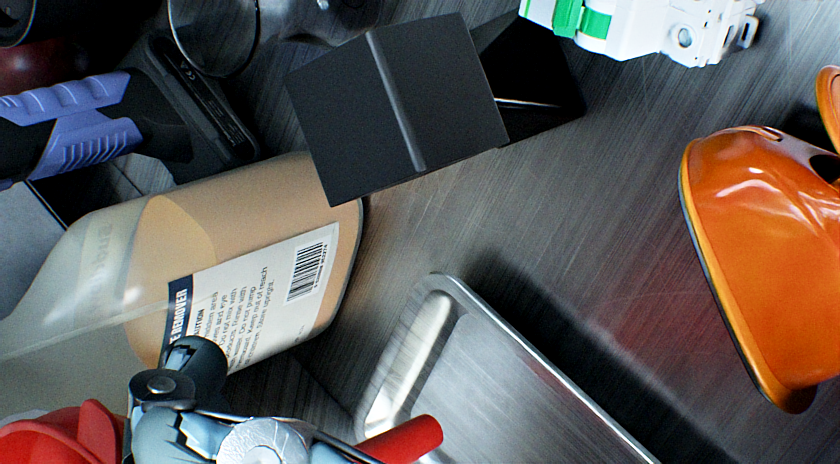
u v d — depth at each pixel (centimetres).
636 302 53.8
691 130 49.8
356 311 65.3
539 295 57.2
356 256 64.3
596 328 55.5
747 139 43.7
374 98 45.6
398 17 58.3
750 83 47.6
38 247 68.7
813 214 41.8
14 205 70.4
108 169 75.7
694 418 53.3
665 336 53.2
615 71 51.4
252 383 66.9
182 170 67.3
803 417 49.7
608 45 43.4
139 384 28.6
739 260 43.6
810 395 46.3
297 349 69.3
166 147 65.4
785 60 46.3
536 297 57.3
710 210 43.8
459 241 59.5
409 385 63.2
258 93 65.9
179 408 24.2
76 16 65.1
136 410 28.1
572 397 54.5
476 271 59.3
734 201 43.2
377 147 46.1
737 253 43.6
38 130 59.4
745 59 47.4
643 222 52.5
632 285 53.7
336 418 67.2
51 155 59.8
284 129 65.3
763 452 51.4
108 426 39.1
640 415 55.2
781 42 46.2
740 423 51.8
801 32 45.6
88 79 63.3
